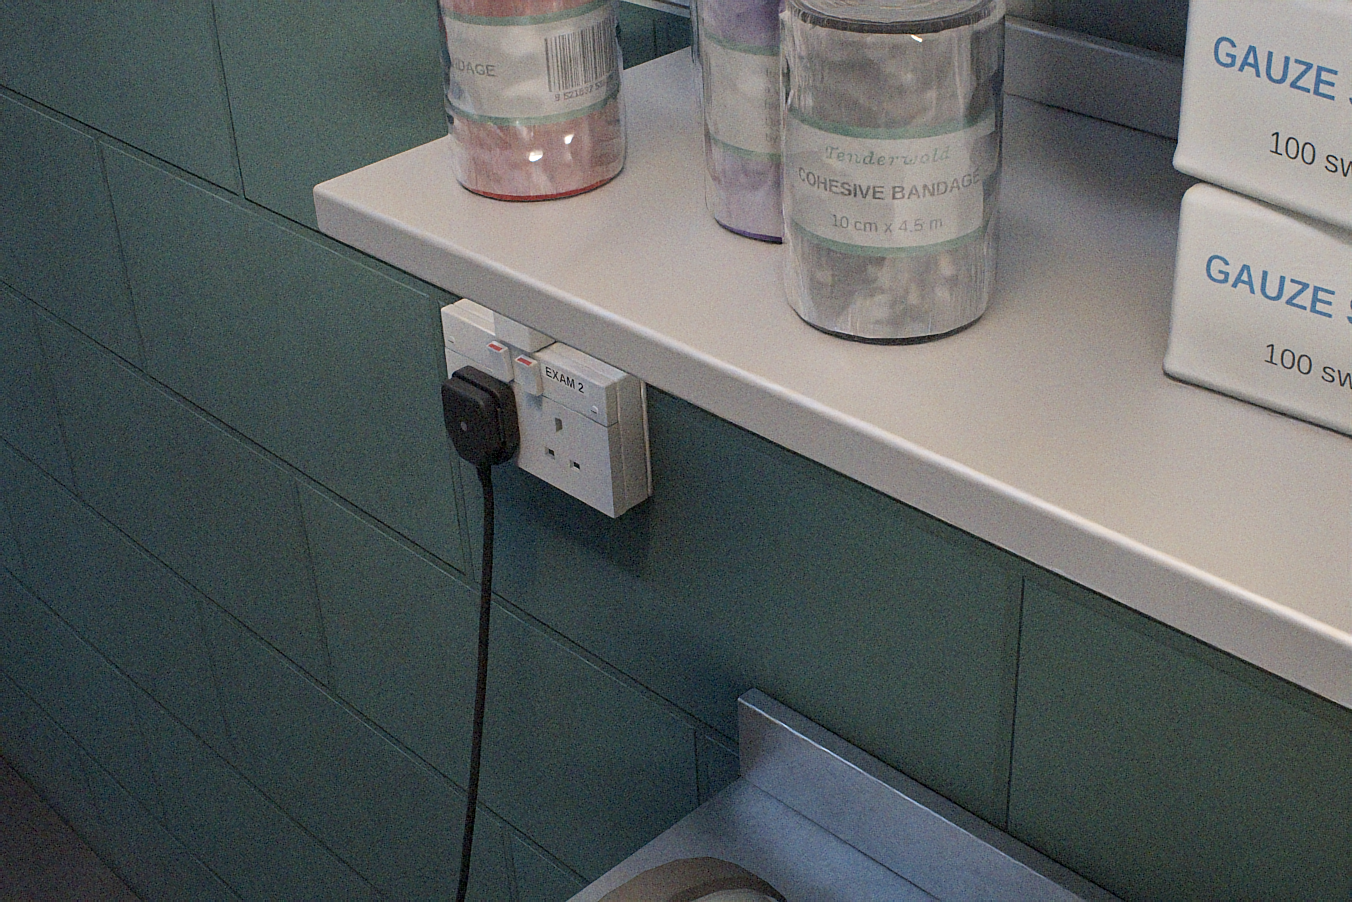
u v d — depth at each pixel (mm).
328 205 669
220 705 1712
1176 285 499
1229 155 475
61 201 1517
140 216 1407
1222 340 496
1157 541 444
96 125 1404
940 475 485
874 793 965
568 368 994
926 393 514
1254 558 436
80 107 1413
